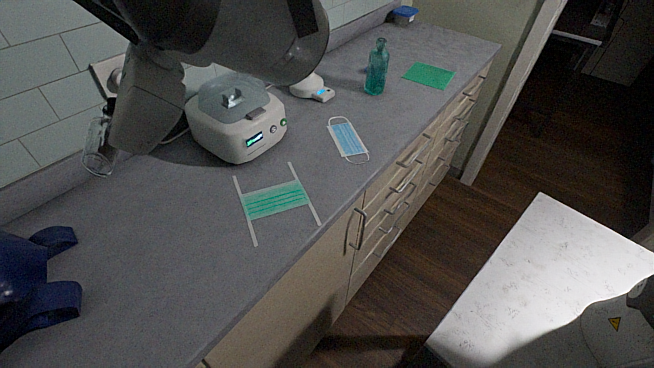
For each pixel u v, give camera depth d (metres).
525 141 2.368
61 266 0.591
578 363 0.489
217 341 0.534
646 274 0.599
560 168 2.177
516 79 1.526
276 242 0.643
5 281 0.527
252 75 0.291
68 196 0.705
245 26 0.224
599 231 0.664
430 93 1.058
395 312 1.461
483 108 1.714
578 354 0.498
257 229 0.663
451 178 2.072
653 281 0.437
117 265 0.597
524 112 2.635
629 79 2.971
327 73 1.126
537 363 0.487
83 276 0.579
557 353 0.498
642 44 2.791
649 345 0.428
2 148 0.600
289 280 0.696
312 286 0.848
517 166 2.175
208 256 0.616
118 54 0.678
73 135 0.685
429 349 0.506
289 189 0.741
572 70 3.088
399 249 1.691
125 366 0.484
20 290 0.541
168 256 0.613
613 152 2.317
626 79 2.984
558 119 2.583
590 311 0.530
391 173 0.947
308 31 0.260
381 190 0.952
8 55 0.548
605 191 2.042
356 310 1.461
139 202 0.701
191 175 0.762
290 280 0.700
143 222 0.665
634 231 1.830
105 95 0.696
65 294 0.507
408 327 1.417
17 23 0.539
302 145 0.853
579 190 2.040
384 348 1.354
